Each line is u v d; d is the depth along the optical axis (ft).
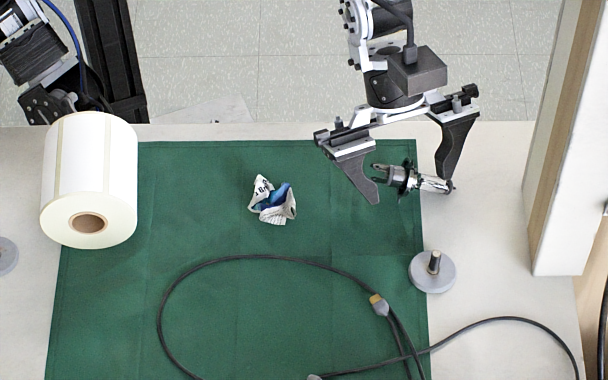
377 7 3.421
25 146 4.027
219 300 3.649
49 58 4.577
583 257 3.597
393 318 3.604
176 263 3.732
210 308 3.632
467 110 3.710
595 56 2.827
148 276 3.700
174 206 3.864
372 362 3.514
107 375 3.495
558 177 3.274
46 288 3.683
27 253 3.762
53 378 3.489
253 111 8.342
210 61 8.633
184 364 3.516
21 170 3.965
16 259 3.736
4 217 3.848
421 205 3.858
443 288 3.651
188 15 8.921
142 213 3.848
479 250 3.751
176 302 3.646
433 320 3.601
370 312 3.618
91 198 3.531
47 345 3.560
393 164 3.957
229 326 3.593
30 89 4.584
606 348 4.189
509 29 8.800
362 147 3.615
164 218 3.836
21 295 3.667
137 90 4.960
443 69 3.376
